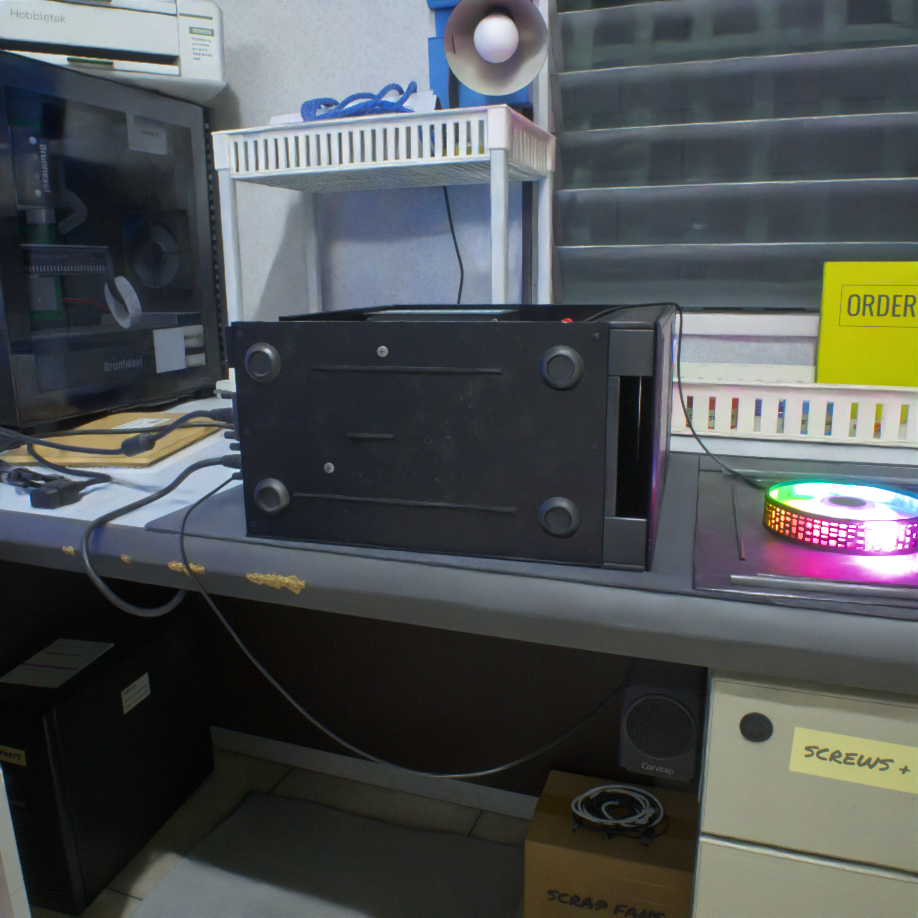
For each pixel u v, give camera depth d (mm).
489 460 532
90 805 1201
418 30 1184
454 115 930
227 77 1310
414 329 527
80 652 1283
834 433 896
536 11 930
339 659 1420
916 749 475
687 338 1146
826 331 1010
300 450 571
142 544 627
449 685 1351
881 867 505
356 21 1214
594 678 1254
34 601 1414
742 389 921
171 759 1409
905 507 608
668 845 1103
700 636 482
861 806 495
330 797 1485
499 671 1311
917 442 867
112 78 1090
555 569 527
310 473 572
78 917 1191
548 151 1104
